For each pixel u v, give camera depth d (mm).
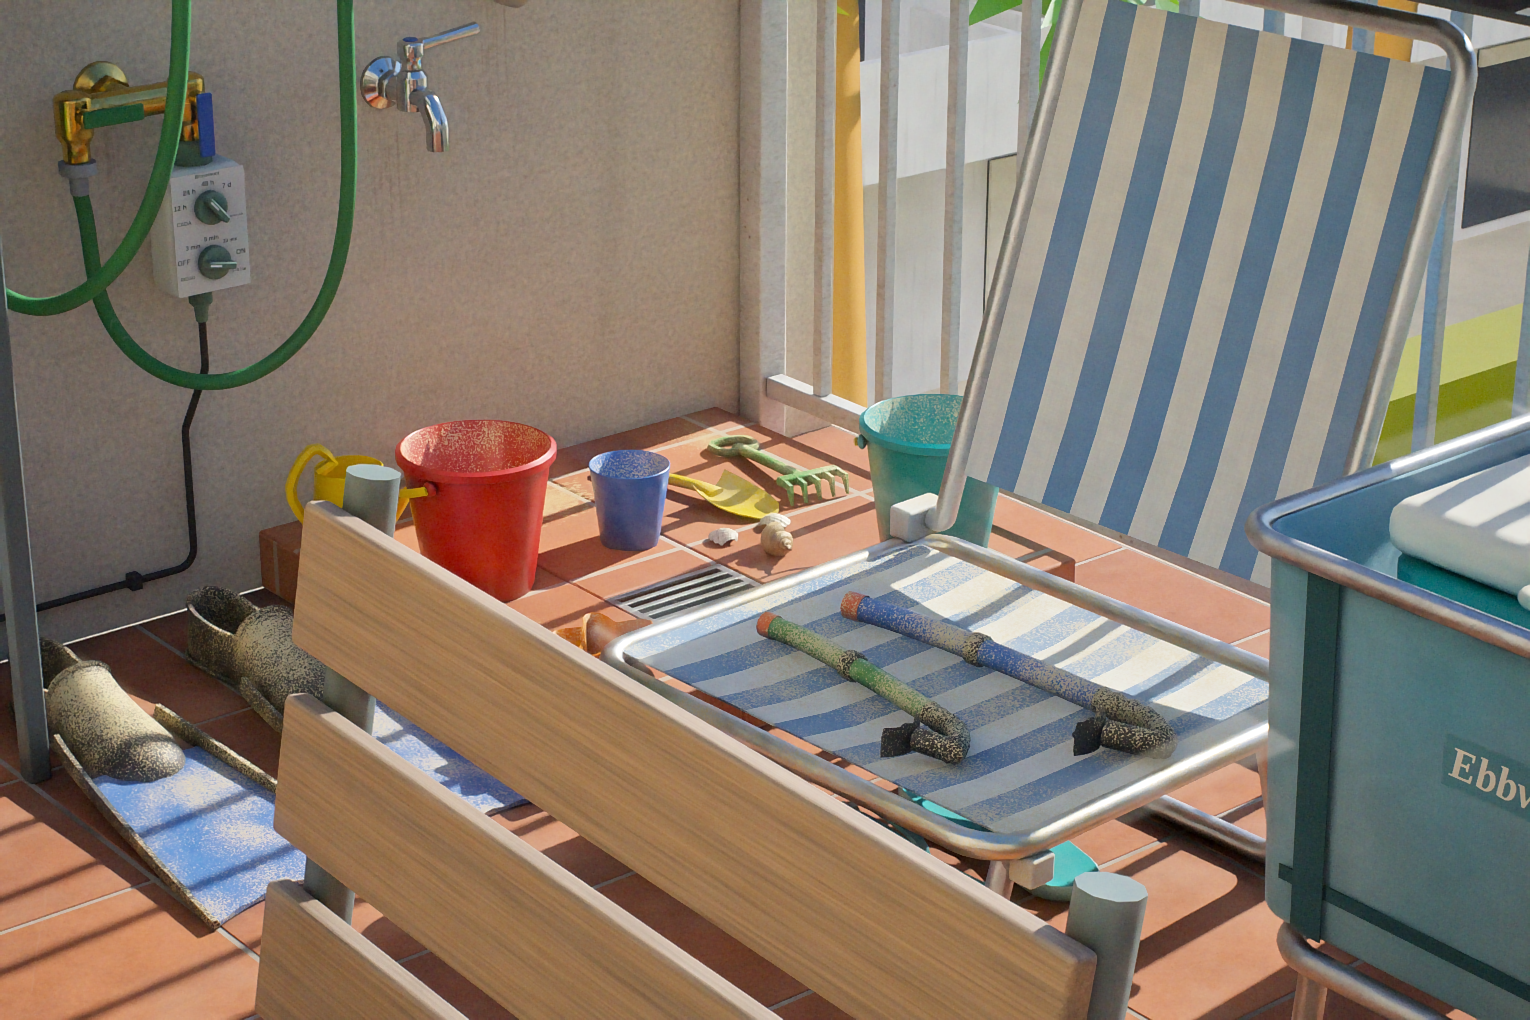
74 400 2991
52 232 2921
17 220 2893
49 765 2777
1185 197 2689
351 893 1230
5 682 2979
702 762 989
